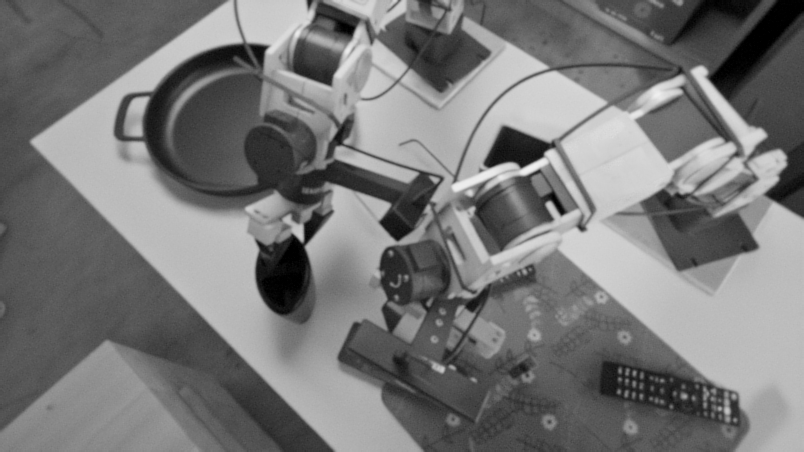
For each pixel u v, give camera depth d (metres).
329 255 0.700
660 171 0.377
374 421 0.607
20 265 1.562
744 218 0.706
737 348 0.640
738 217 0.697
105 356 0.837
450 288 0.436
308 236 0.627
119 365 0.830
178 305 1.502
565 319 0.657
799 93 1.304
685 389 0.601
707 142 0.370
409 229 0.467
